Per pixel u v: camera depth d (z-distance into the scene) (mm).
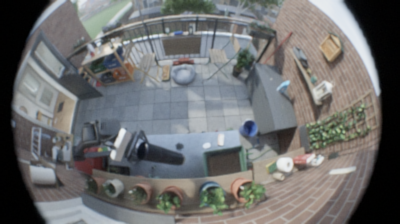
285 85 1300
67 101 1919
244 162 757
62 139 1020
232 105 1982
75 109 1853
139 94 2003
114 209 345
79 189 408
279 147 1753
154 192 541
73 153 359
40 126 613
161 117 1873
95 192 399
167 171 837
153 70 2189
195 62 2278
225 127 1856
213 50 1808
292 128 1434
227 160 795
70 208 181
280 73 1610
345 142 427
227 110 1948
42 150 574
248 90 2027
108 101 1942
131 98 1972
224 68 2169
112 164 809
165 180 570
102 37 1229
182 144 912
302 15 667
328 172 348
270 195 493
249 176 586
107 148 734
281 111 1381
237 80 2165
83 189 442
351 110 353
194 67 2230
